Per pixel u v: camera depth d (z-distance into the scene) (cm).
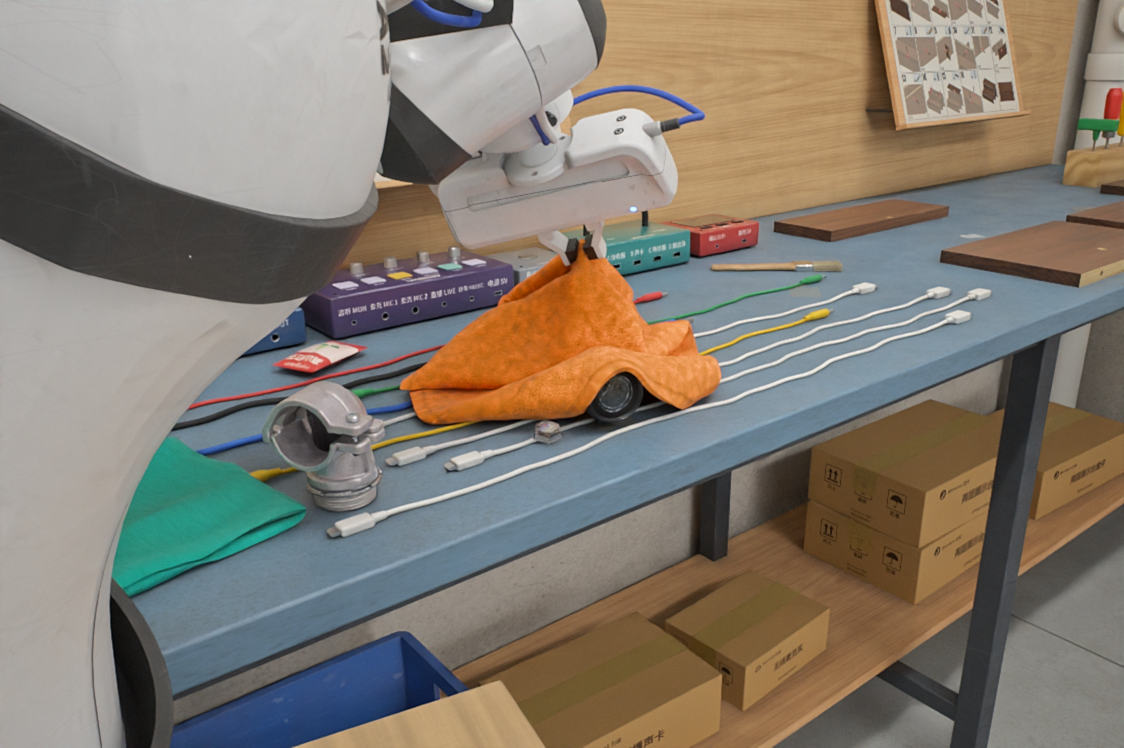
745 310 108.1
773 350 94.0
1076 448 195.1
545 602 159.4
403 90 53.4
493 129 57.6
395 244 121.2
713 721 130.7
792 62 159.7
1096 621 182.0
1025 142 217.4
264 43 11.4
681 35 142.4
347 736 46.7
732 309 108.6
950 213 165.9
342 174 13.6
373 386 85.8
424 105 54.1
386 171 57.1
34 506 14.1
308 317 103.0
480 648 152.7
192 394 15.5
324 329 100.1
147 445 15.8
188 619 51.1
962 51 181.1
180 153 11.0
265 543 58.9
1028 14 203.3
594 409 73.6
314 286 14.6
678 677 128.2
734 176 158.2
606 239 123.8
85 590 17.3
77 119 10.3
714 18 145.7
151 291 12.0
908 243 142.2
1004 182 200.4
